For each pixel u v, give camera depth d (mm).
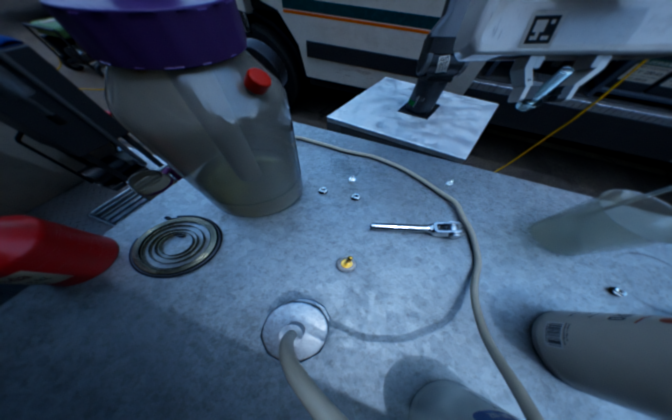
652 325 146
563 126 1234
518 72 209
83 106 587
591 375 164
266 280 241
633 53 189
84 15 95
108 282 234
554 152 1791
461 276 252
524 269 260
